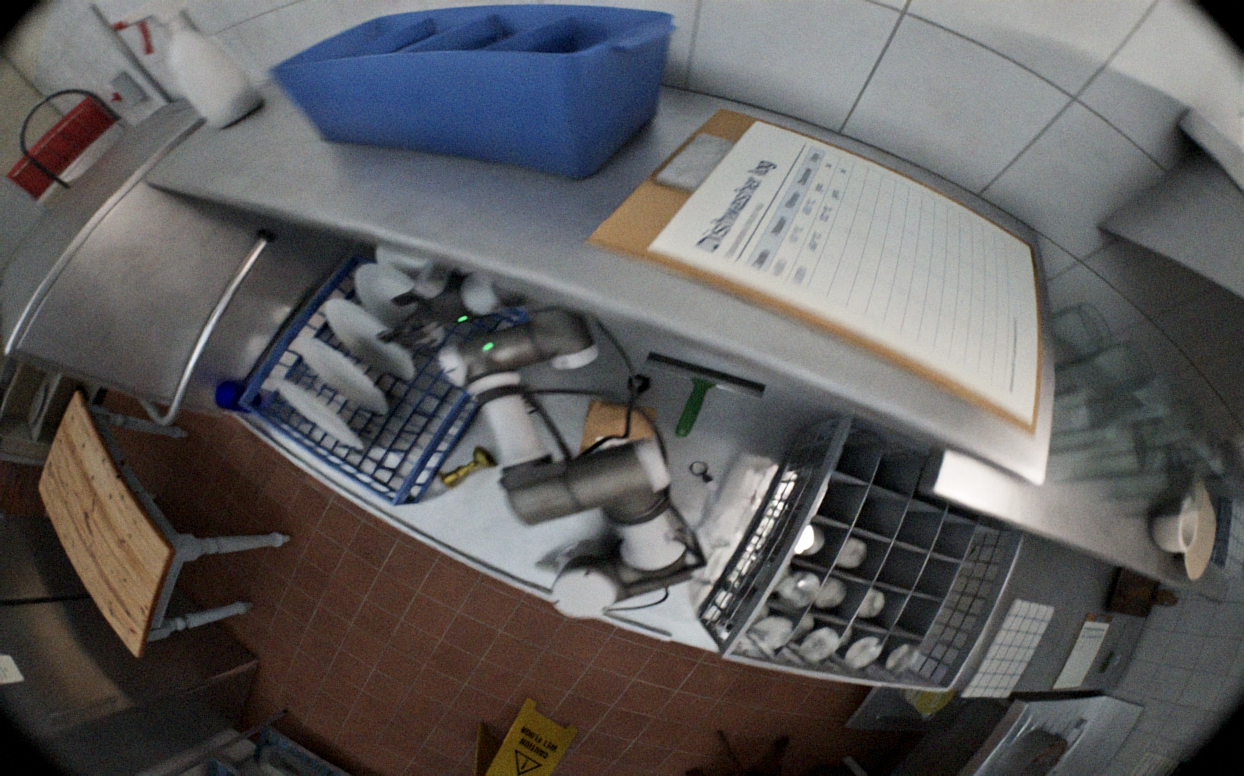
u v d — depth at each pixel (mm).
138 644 578
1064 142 161
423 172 255
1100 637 514
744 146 261
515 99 181
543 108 183
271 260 732
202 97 259
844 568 638
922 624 518
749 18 201
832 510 664
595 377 826
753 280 214
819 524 677
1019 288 222
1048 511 273
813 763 1059
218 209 533
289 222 720
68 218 311
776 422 795
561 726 1196
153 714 461
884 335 204
